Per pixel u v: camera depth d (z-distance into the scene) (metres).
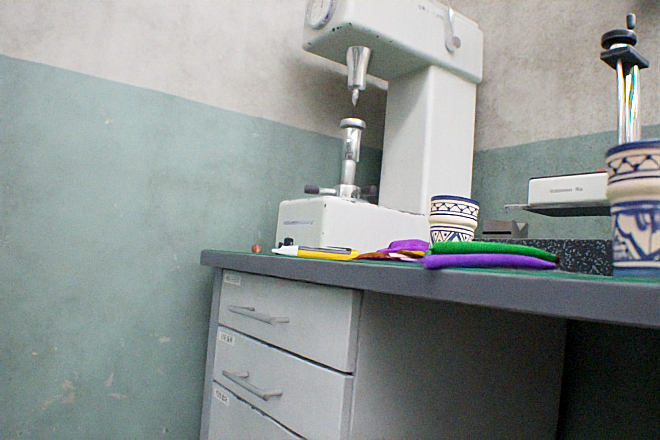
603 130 1.062
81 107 1.004
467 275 0.487
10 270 0.923
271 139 1.264
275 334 0.843
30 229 0.946
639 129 0.770
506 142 1.285
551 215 0.814
